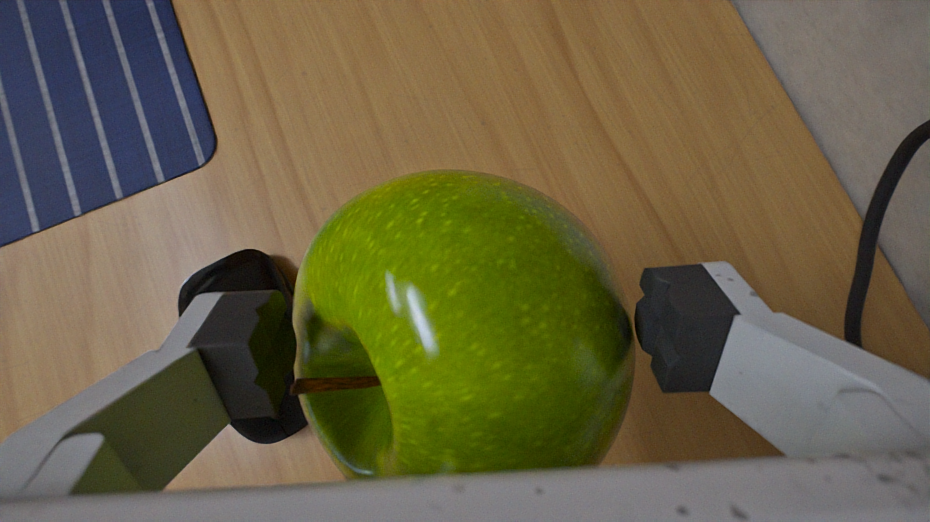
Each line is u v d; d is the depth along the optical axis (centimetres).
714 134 29.0
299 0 31.6
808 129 29.4
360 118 30.2
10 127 31.0
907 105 23.3
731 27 29.9
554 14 30.6
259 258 27.5
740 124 29.0
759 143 28.8
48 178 30.3
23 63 31.6
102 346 28.7
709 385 8.7
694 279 8.6
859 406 6.0
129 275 29.3
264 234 29.3
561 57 30.2
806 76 28.0
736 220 28.1
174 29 31.5
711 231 28.1
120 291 29.2
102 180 30.1
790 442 7.6
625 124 29.3
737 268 27.7
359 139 30.0
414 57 30.6
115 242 29.7
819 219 27.9
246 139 30.3
